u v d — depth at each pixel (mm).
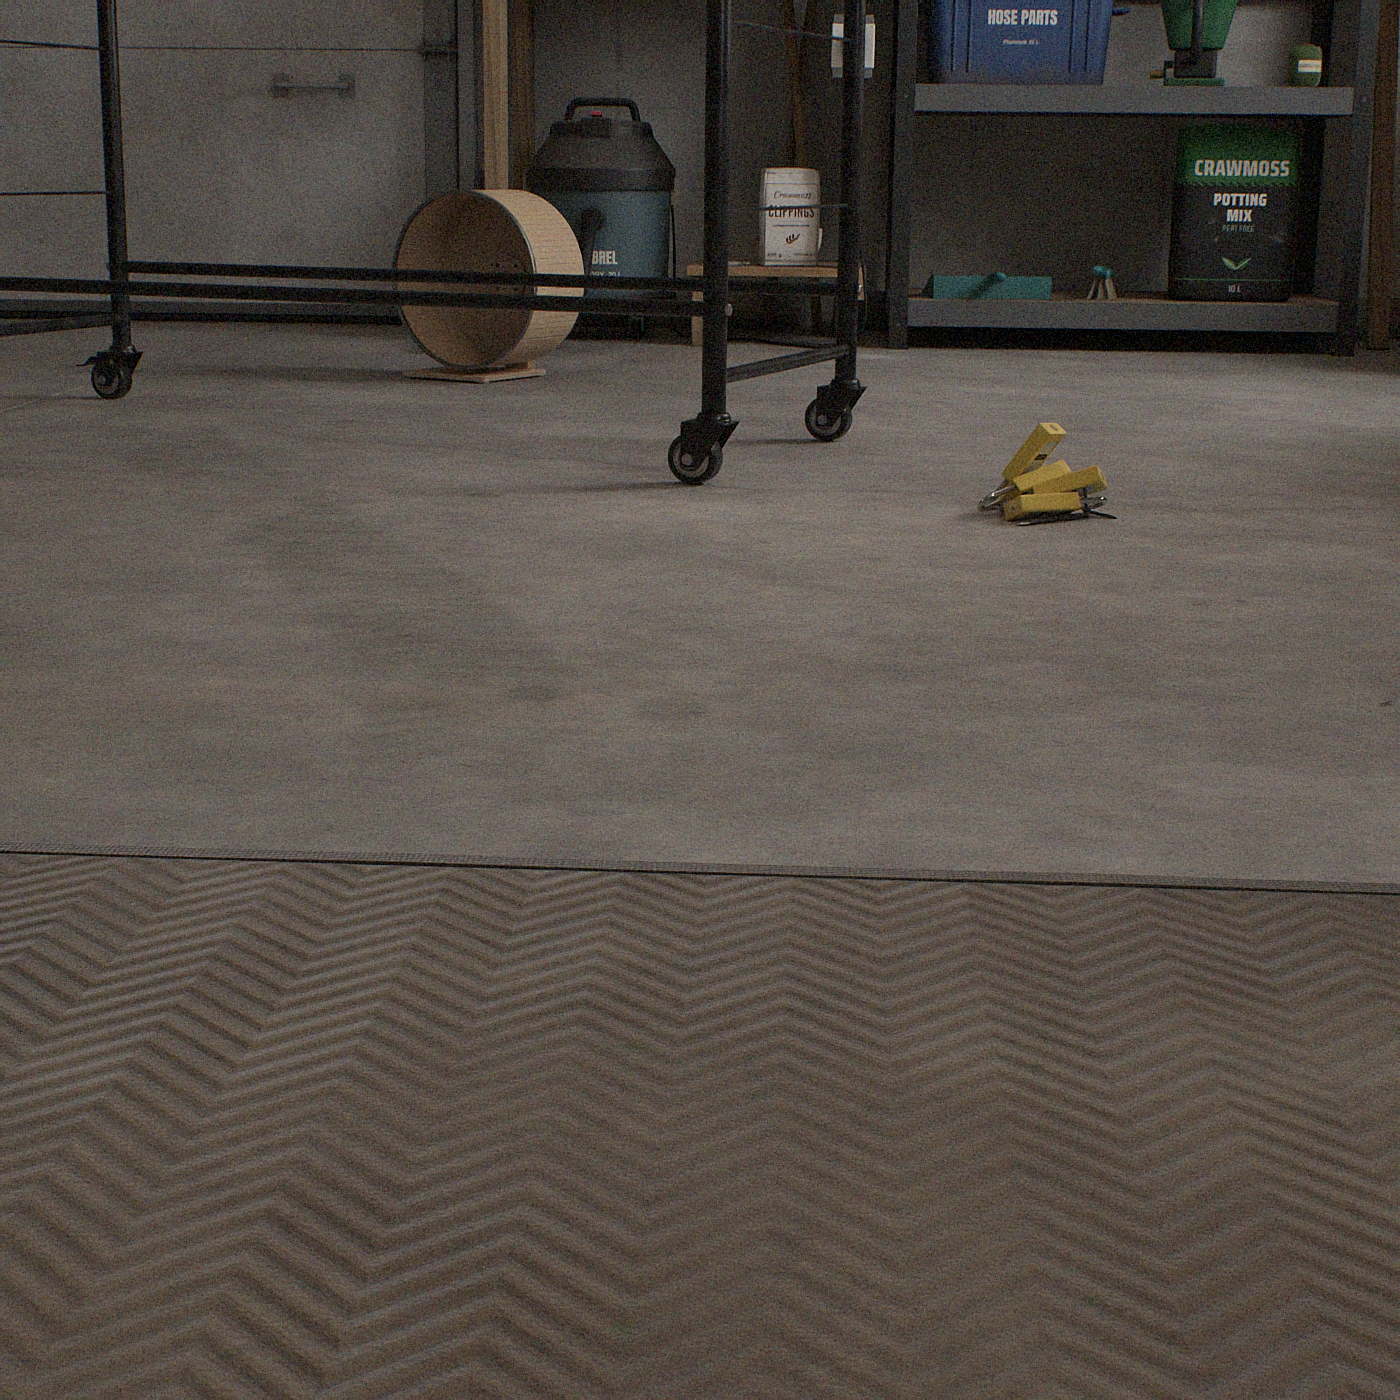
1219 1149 878
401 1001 1023
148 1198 828
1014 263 5157
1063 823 1341
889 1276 775
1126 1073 950
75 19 5120
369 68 5102
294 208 5183
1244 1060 966
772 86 5104
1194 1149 878
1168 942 1111
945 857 1273
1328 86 5025
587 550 2256
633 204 4766
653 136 4849
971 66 4656
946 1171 856
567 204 4763
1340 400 3771
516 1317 745
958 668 1748
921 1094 927
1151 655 1801
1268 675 1735
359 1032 986
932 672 1733
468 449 3023
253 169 5170
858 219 3068
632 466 2873
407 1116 900
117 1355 719
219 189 5185
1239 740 1538
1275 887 1209
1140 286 5150
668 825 1328
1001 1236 805
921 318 4679
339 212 5179
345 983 1044
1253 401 3740
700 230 5187
